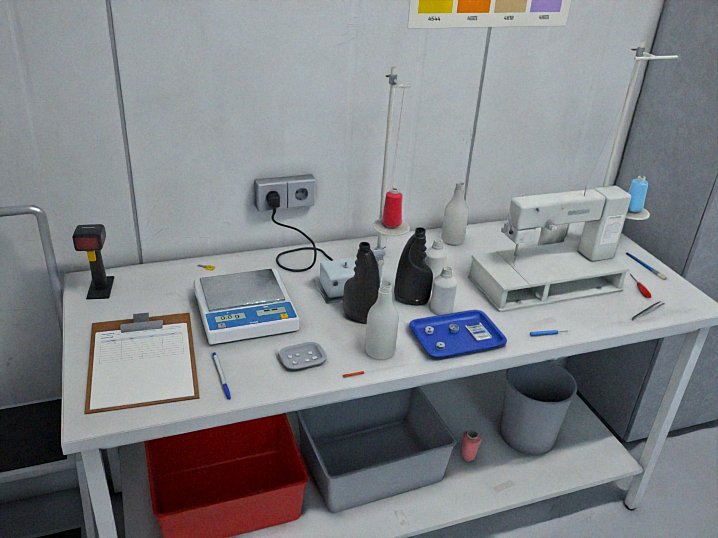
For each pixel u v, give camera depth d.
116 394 1.448
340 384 1.525
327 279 1.786
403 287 1.785
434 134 2.027
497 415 2.368
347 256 2.009
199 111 1.754
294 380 1.527
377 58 1.845
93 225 1.687
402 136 1.993
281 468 2.103
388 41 1.831
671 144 2.101
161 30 1.625
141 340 1.609
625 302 1.884
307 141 1.899
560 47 2.021
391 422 2.292
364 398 2.195
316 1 1.713
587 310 1.839
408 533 1.937
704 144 1.983
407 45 1.855
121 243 1.866
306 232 2.049
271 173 1.912
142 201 1.826
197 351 1.594
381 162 2.014
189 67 1.690
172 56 1.664
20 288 1.834
